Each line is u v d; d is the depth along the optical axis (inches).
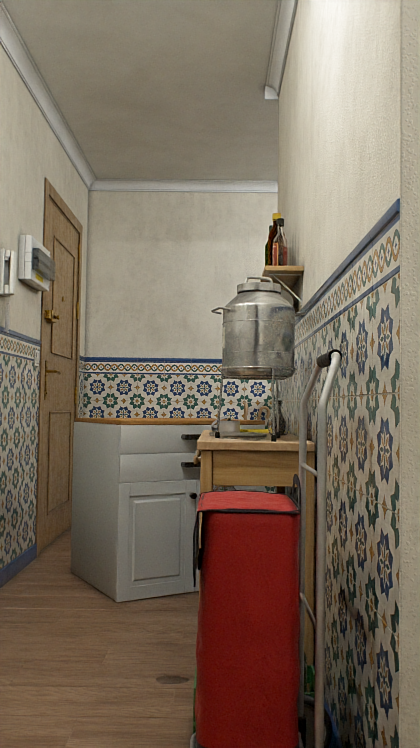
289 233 115.99
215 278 203.36
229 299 203.03
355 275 59.14
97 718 73.54
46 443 158.61
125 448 118.09
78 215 190.78
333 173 71.62
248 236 203.86
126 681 83.47
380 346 49.67
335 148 70.58
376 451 50.46
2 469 126.04
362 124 57.25
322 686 51.06
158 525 120.63
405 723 43.27
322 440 51.87
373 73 53.35
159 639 98.56
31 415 145.22
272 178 200.06
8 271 125.15
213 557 52.46
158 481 121.29
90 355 202.58
